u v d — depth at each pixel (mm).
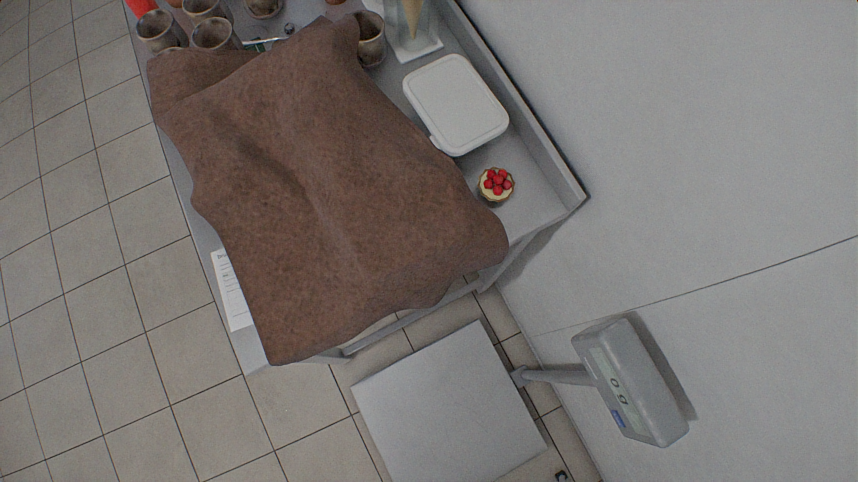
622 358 682
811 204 369
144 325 1551
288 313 705
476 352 1479
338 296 700
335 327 701
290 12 884
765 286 466
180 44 810
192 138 691
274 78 700
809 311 417
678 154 510
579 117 669
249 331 700
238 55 789
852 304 362
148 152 1750
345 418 1486
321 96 674
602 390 783
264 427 1469
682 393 736
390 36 860
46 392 1465
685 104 465
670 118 496
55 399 1460
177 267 1616
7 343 1508
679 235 574
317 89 674
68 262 1609
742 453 629
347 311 694
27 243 1626
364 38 848
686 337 658
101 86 1842
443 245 668
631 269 726
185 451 1434
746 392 569
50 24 1958
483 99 750
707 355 624
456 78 761
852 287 356
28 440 1409
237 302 712
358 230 669
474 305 1604
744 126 405
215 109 709
